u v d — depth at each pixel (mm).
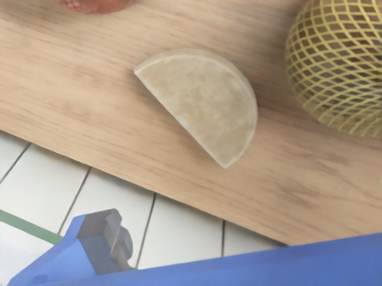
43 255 147
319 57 361
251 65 463
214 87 458
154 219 626
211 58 451
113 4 429
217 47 467
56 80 549
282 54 449
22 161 674
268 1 433
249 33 451
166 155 542
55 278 143
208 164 528
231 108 463
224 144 481
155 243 588
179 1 461
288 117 473
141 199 657
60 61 536
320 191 495
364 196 481
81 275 148
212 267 93
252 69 465
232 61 468
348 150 467
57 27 519
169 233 609
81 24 508
